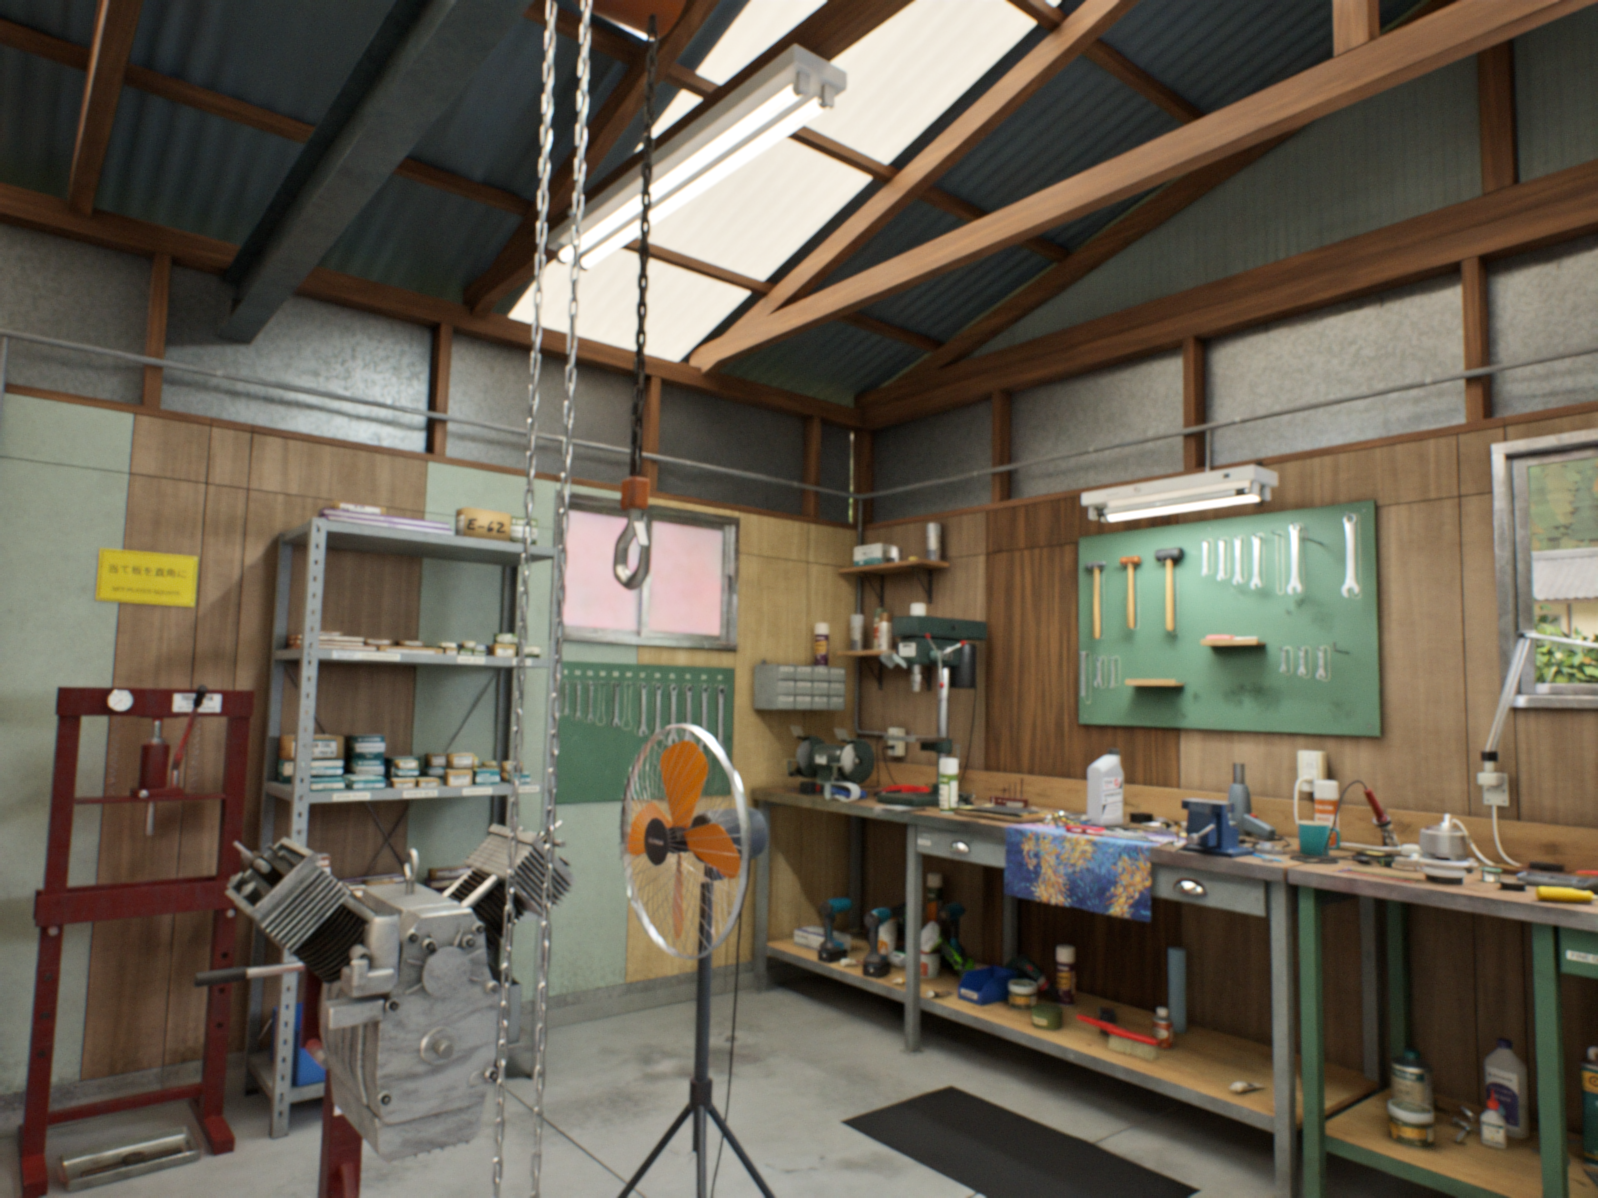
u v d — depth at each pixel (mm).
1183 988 3435
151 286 3255
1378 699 3137
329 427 3600
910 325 4657
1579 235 2884
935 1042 3860
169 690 2928
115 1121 2999
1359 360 3350
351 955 1490
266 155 3175
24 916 2926
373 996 1513
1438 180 3212
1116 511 3594
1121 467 4028
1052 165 3772
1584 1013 2698
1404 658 3101
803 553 4833
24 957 2922
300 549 3440
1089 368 4132
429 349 3839
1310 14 3269
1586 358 2869
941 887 4417
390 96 1981
